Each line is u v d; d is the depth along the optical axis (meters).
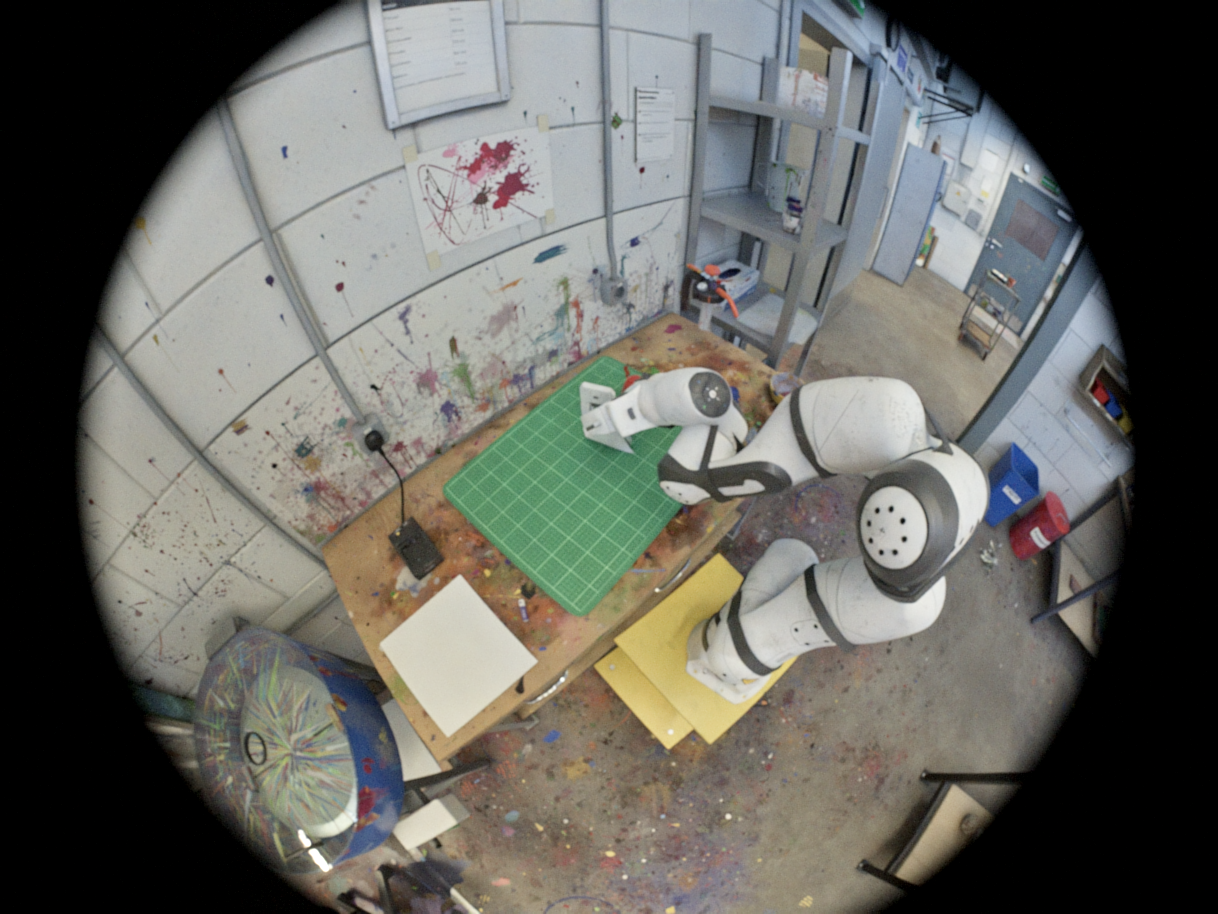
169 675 0.456
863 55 0.866
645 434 0.951
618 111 0.623
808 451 0.393
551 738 1.210
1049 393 1.118
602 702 1.299
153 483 0.354
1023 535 1.377
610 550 0.779
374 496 0.840
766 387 1.048
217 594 0.562
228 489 0.498
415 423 0.819
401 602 0.709
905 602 0.271
